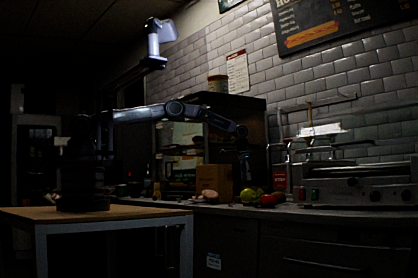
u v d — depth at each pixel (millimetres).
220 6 2581
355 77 1588
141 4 3105
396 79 1336
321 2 1702
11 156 4595
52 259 4314
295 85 1989
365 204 999
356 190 1037
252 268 1302
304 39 1868
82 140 1464
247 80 2365
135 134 3265
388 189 915
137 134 3272
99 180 1464
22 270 4184
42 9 3136
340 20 1602
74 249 3412
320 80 1813
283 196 1506
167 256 1880
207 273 1557
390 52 1342
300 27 1884
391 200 900
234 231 1410
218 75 2119
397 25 1246
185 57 3060
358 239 888
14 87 4732
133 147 3251
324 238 1010
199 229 1627
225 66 2579
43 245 1112
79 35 3826
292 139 1836
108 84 1239
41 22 3430
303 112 1940
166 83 3354
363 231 876
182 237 1405
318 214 1023
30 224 1140
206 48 2782
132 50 4058
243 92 2411
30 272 4103
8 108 4929
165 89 3381
